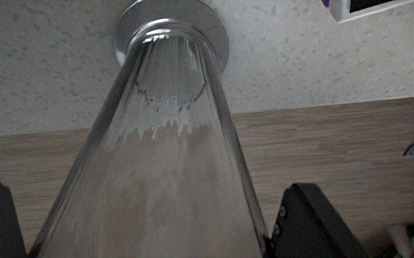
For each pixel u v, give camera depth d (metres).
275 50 0.167
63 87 0.182
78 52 0.163
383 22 0.156
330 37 0.162
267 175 1.941
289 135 1.624
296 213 0.065
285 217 0.071
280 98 0.196
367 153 1.789
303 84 0.187
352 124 1.573
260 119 1.514
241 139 1.635
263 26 0.155
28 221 2.350
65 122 0.206
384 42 0.165
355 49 0.168
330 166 1.886
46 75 0.174
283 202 0.073
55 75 0.174
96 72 0.174
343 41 0.164
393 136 1.668
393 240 2.662
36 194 2.023
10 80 0.176
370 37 0.163
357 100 0.200
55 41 0.157
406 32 0.161
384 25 0.157
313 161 1.834
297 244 0.064
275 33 0.158
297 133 1.614
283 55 0.169
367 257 0.051
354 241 0.054
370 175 1.993
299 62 0.174
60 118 0.203
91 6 0.143
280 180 1.998
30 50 0.161
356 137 1.662
